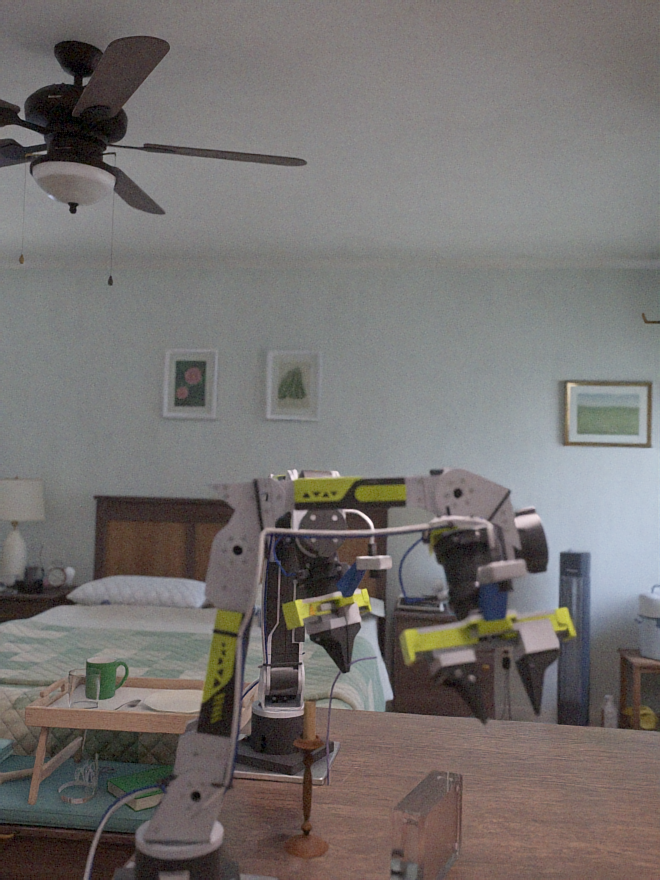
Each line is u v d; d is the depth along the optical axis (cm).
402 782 132.7
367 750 147.5
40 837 197.4
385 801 124.8
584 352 438.6
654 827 118.1
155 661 295.1
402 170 317.0
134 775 212.3
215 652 88.8
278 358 455.2
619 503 432.9
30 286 475.3
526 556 91.2
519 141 286.5
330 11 208.6
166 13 211.6
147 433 463.4
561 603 409.5
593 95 250.5
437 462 444.5
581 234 394.1
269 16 211.7
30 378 472.7
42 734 200.3
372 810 121.4
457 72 238.5
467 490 90.3
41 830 196.2
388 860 105.9
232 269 462.4
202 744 88.9
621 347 436.5
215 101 261.6
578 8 204.3
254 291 460.3
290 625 104.6
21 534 468.9
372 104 260.7
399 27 215.2
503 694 434.9
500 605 86.2
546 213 364.1
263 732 137.0
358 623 113.9
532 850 109.8
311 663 296.9
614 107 258.3
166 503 453.0
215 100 260.9
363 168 316.0
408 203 355.6
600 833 115.6
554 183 326.6
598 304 438.9
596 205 351.6
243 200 357.5
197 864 87.2
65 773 221.0
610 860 107.5
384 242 416.9
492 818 119.7
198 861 87.3
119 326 468.2
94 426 467.1
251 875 98.8
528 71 236.8
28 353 473.5
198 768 88.6
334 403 452.3
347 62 234.4
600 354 437.6
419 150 296.9
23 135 293.0
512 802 125.7
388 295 451.8
